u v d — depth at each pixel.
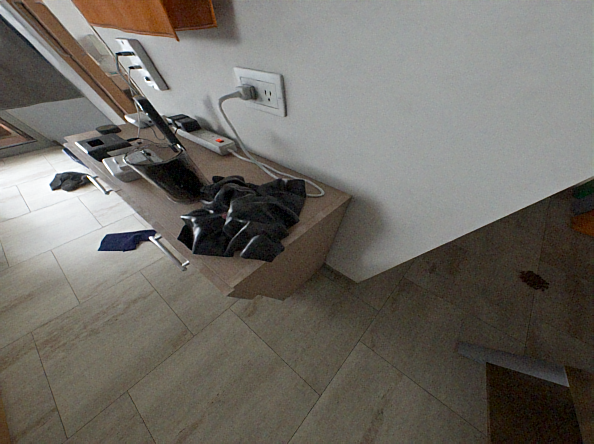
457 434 0.638
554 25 0.125
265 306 0.913
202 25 0.264
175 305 0.912
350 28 0.189
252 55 0.282
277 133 0.391
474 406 0.685
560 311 0.912
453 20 0.148
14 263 1.056
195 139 0.531
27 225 1.246
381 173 0.309
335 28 0.197
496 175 0.213
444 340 0.825
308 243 0.410
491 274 1.041
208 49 0.325
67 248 1.127
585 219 1.234
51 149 1.948
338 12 0.185
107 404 0.678
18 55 0.952
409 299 0.944
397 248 0.459
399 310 0.907
